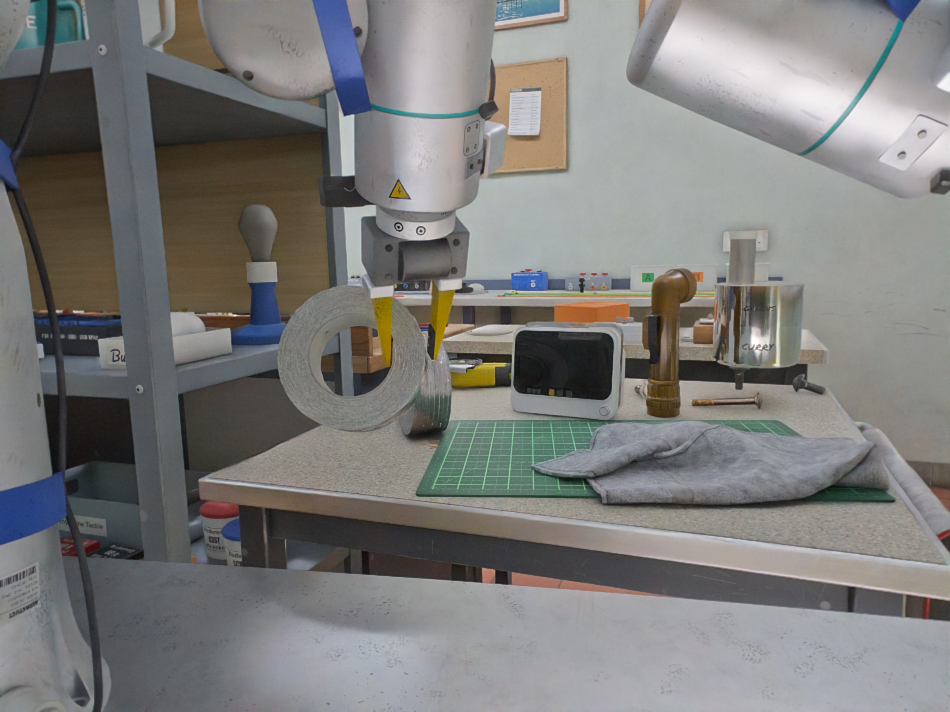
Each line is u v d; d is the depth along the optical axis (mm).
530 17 3037
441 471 738
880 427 2817
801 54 363
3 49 267
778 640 443
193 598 513
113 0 689
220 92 835
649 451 692
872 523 587
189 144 1192
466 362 1221
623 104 2970
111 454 1456
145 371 745
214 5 401
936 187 381
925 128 368
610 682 402
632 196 3014
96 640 385
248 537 766
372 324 657
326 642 450
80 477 1313
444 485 693
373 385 1253
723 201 2890
